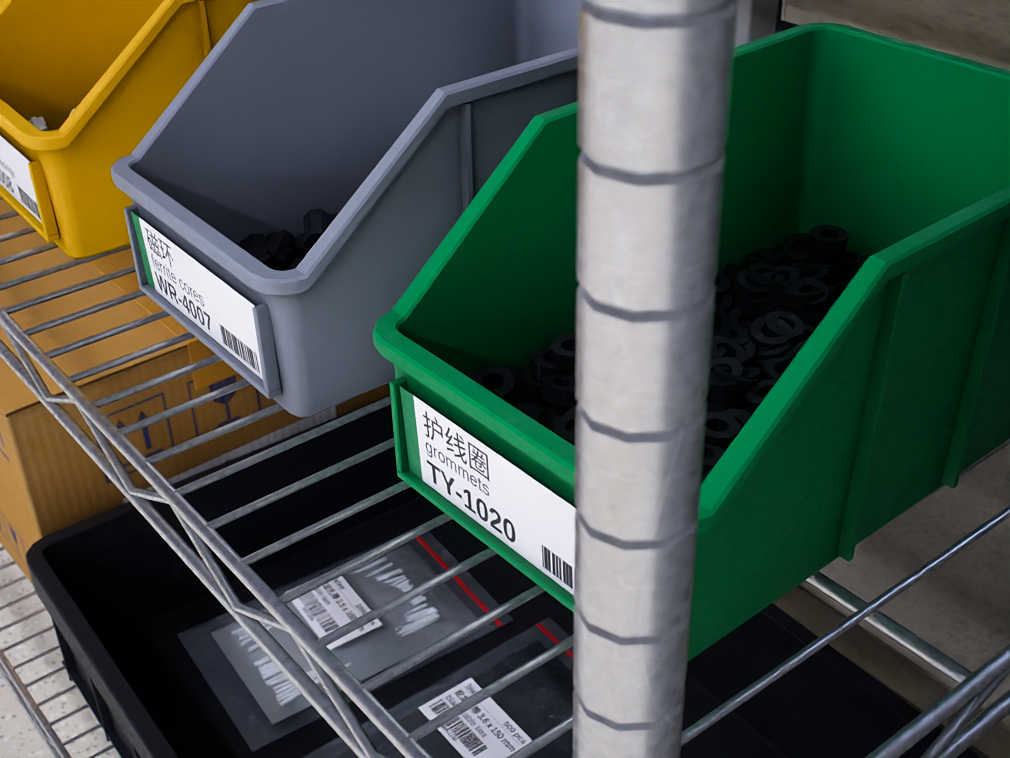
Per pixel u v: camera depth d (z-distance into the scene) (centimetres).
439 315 45.1
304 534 45.3
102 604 101.6
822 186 55.7
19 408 93.8
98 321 104.0
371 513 115.2
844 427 39.1
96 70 72.8
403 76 63.2
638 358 22.4
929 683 95.4
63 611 90.1
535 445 37.9
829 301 50.8
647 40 19.3
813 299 49.9
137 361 98.8
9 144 62.4
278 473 106.6
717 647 94.4
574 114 45.6
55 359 99.3
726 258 54.7
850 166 54.1
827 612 101.7
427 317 44.8
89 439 54.8
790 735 90.7
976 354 42.8
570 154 46.2
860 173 53.9
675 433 23.5
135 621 104.4
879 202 53.6
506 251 46.0
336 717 41.5
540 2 64.8
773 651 88.9
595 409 23.4
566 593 40.3
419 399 43.7
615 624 26.0
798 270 51.7
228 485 104.0
